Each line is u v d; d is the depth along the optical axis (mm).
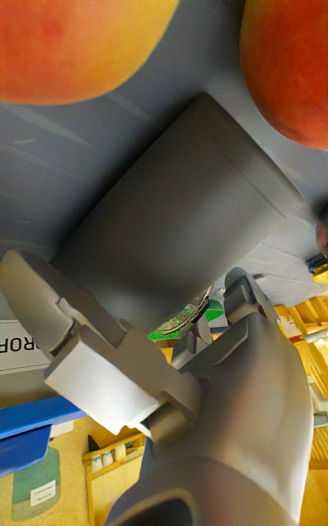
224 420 78
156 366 92
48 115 113
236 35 106
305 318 4320
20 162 128
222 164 89
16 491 1431
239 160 87
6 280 96
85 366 81
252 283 182
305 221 270
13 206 150
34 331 92
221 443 73
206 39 105
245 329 115
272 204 95
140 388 80
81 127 121
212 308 384
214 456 72
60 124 118
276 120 90
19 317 94
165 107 124
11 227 164
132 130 130
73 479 1610
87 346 78
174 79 114
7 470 187
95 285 123
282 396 88
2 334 181
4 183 136
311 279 488
